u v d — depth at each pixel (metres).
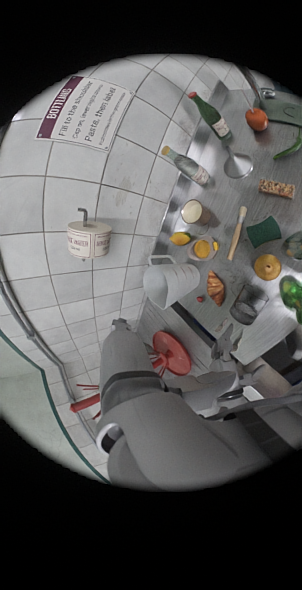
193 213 0.412
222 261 0.399
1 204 0.116
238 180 0.309
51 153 0.141
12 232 0.171
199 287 0.481
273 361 0.714
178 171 0.388
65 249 0.305
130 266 0.525
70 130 0.129
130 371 0.059
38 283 0.286
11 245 0.181
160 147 0.292
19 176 0.119
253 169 0.265
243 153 0.257
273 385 0.377
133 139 0.234
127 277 0.551
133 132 0.219
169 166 0.355
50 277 0.310
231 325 0.260
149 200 0.398
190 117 0.251
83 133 0.153
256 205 0.290
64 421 0.268
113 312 0.627
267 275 0.241
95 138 0.179
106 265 0.441
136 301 0.710
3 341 0.224
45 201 0.200
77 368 0.593
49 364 0.476
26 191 0.152
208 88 0.157
